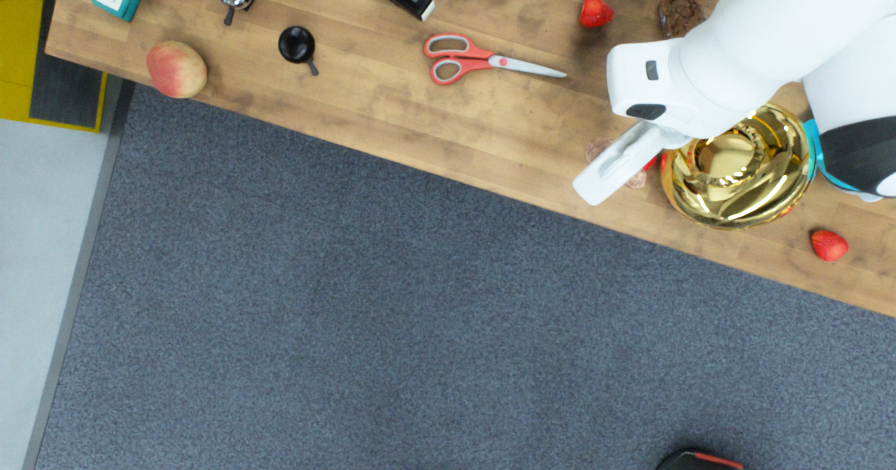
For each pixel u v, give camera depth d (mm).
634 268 1507
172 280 1617
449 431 1585
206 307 1615
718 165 605
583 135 712
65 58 761
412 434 1594
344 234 1565
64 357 1662
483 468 1585
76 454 1685
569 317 1532
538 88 712
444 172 731
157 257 1615
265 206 1577
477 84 718
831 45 320
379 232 1556
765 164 571
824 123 366
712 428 1523
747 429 1516
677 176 637
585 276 1519
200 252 1603
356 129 735
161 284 1621
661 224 713
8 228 1645
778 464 1516
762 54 338
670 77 409
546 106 713
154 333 1634
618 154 446
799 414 1501
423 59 721
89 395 1666
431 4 678
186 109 1574
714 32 362
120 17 728
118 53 754
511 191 725
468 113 722
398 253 1556
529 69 704
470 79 718
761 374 1501
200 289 1612
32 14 1294
